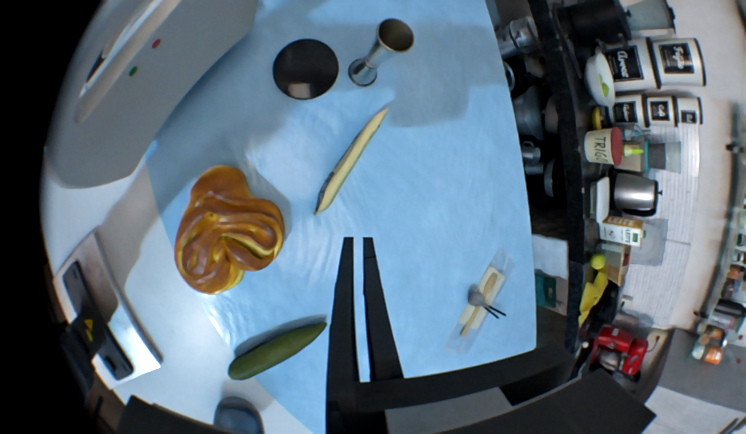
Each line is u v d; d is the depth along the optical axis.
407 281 0.396
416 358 0.432
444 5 0.352
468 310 0.491
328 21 0.251
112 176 0.071
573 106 0.639
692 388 0.580
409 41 0.223
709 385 0.518
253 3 0.121
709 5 0.277
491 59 0.437
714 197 0.654
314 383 0.313
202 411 0.184
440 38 0.361
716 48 0.376
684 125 0.680
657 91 0.729
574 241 0.830
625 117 0.786
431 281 0.426
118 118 0.051
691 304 0.854
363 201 0.334
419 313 0.420
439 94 0.380
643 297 1.125
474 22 0.398
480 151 0.451
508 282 0.565
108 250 0.101
